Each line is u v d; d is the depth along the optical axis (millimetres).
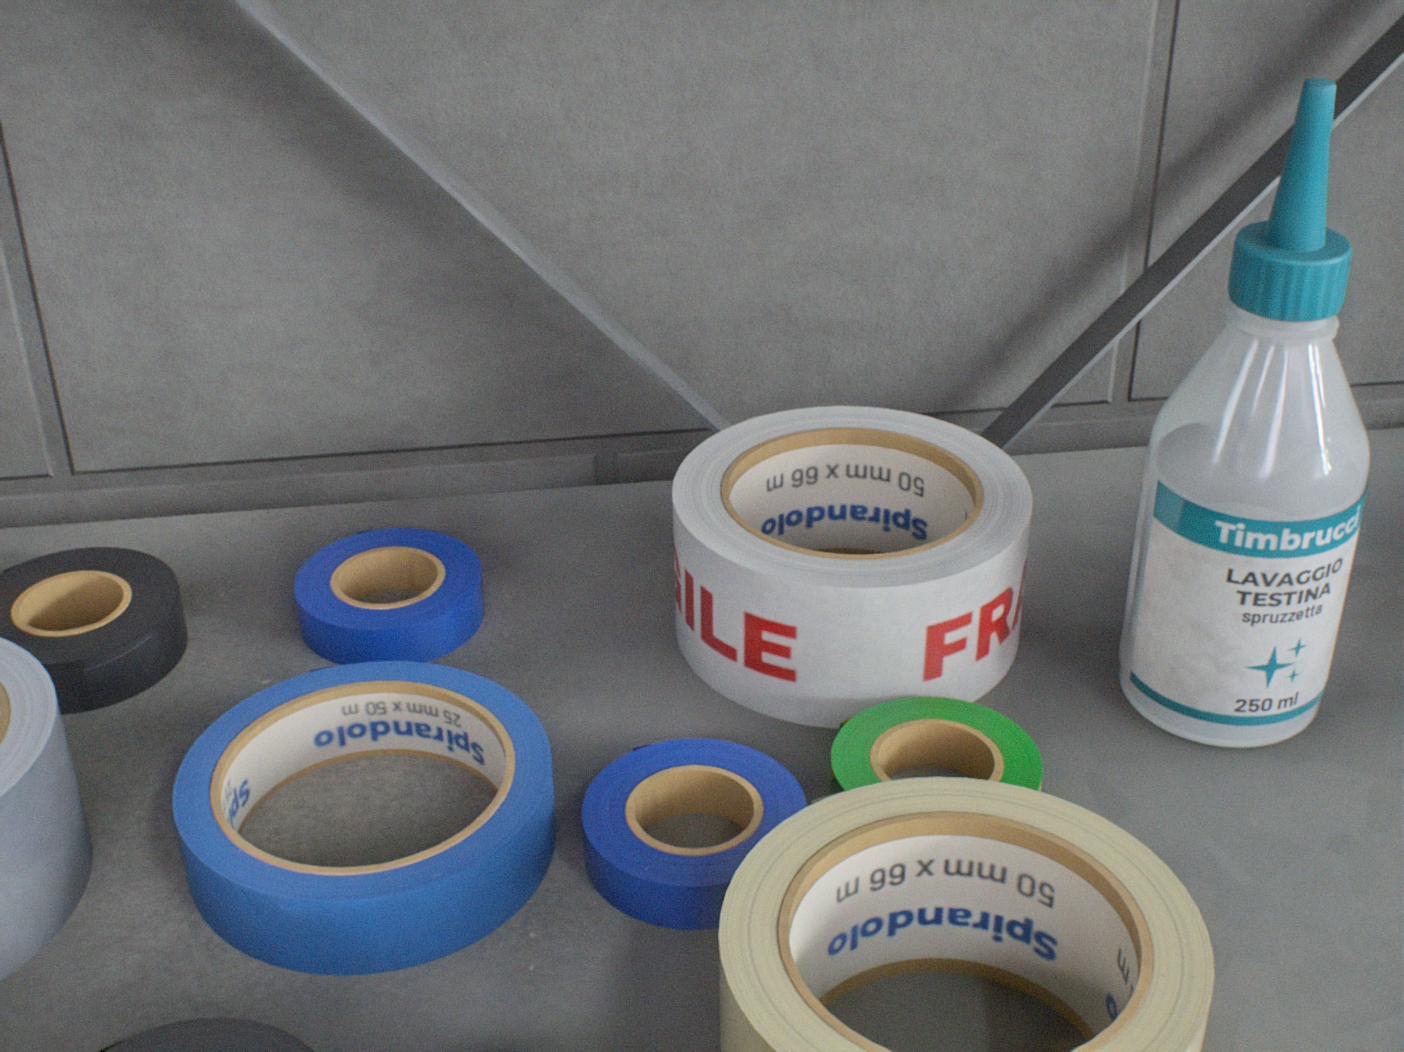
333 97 594
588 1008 436
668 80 606
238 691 548
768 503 586
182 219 609
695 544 529
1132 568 522
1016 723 530
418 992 441
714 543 524
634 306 647
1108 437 701
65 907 462
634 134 614
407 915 439
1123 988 399
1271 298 460
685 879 453
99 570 573
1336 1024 427
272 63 586
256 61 585
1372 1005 432
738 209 633
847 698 523
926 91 619
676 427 675
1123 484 650
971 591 516
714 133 617
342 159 606
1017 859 420
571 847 486
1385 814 493
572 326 648
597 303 633
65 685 534
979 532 528
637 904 459
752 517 582
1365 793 500
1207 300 675
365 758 520
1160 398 694
